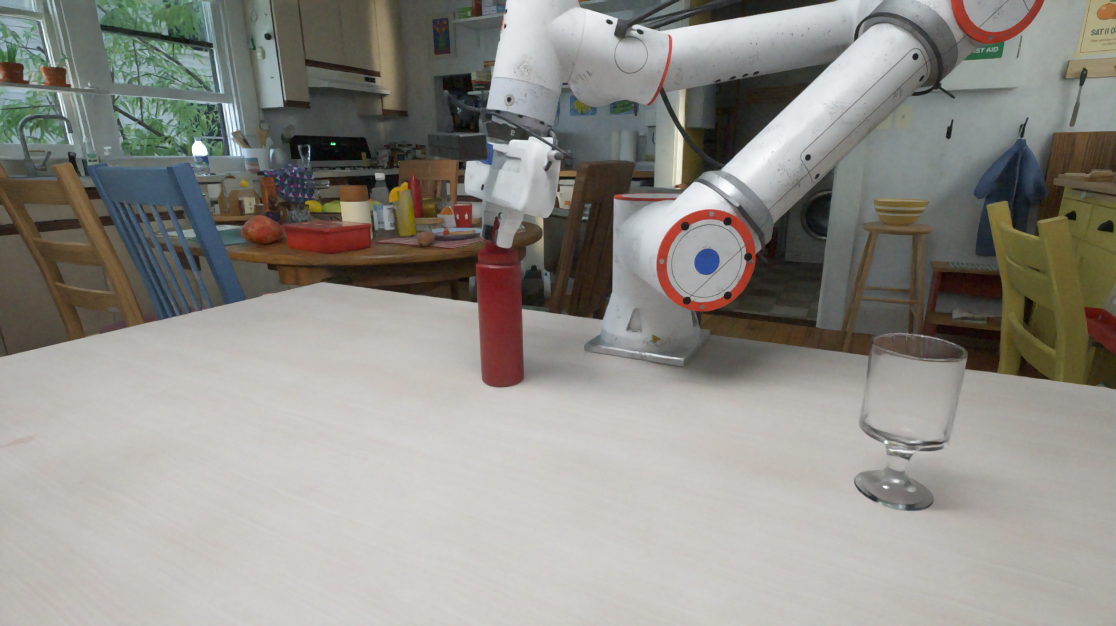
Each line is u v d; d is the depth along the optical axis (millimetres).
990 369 2729
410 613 356
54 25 3178
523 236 1908
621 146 4202
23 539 428
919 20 607
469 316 1019
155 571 394
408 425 606
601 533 430
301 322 989
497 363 694
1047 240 973
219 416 630
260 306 1098
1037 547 412
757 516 449
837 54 767
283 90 4082
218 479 506
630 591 373
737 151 6052
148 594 373
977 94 2796
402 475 511
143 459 541
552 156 558
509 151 620
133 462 536
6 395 691
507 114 619
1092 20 2544
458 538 426
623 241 763
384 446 562
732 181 633
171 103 5750
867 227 2886
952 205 2955
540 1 586
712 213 616
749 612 355
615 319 815
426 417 624
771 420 612
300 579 386
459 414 631
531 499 474
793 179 635
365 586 379
